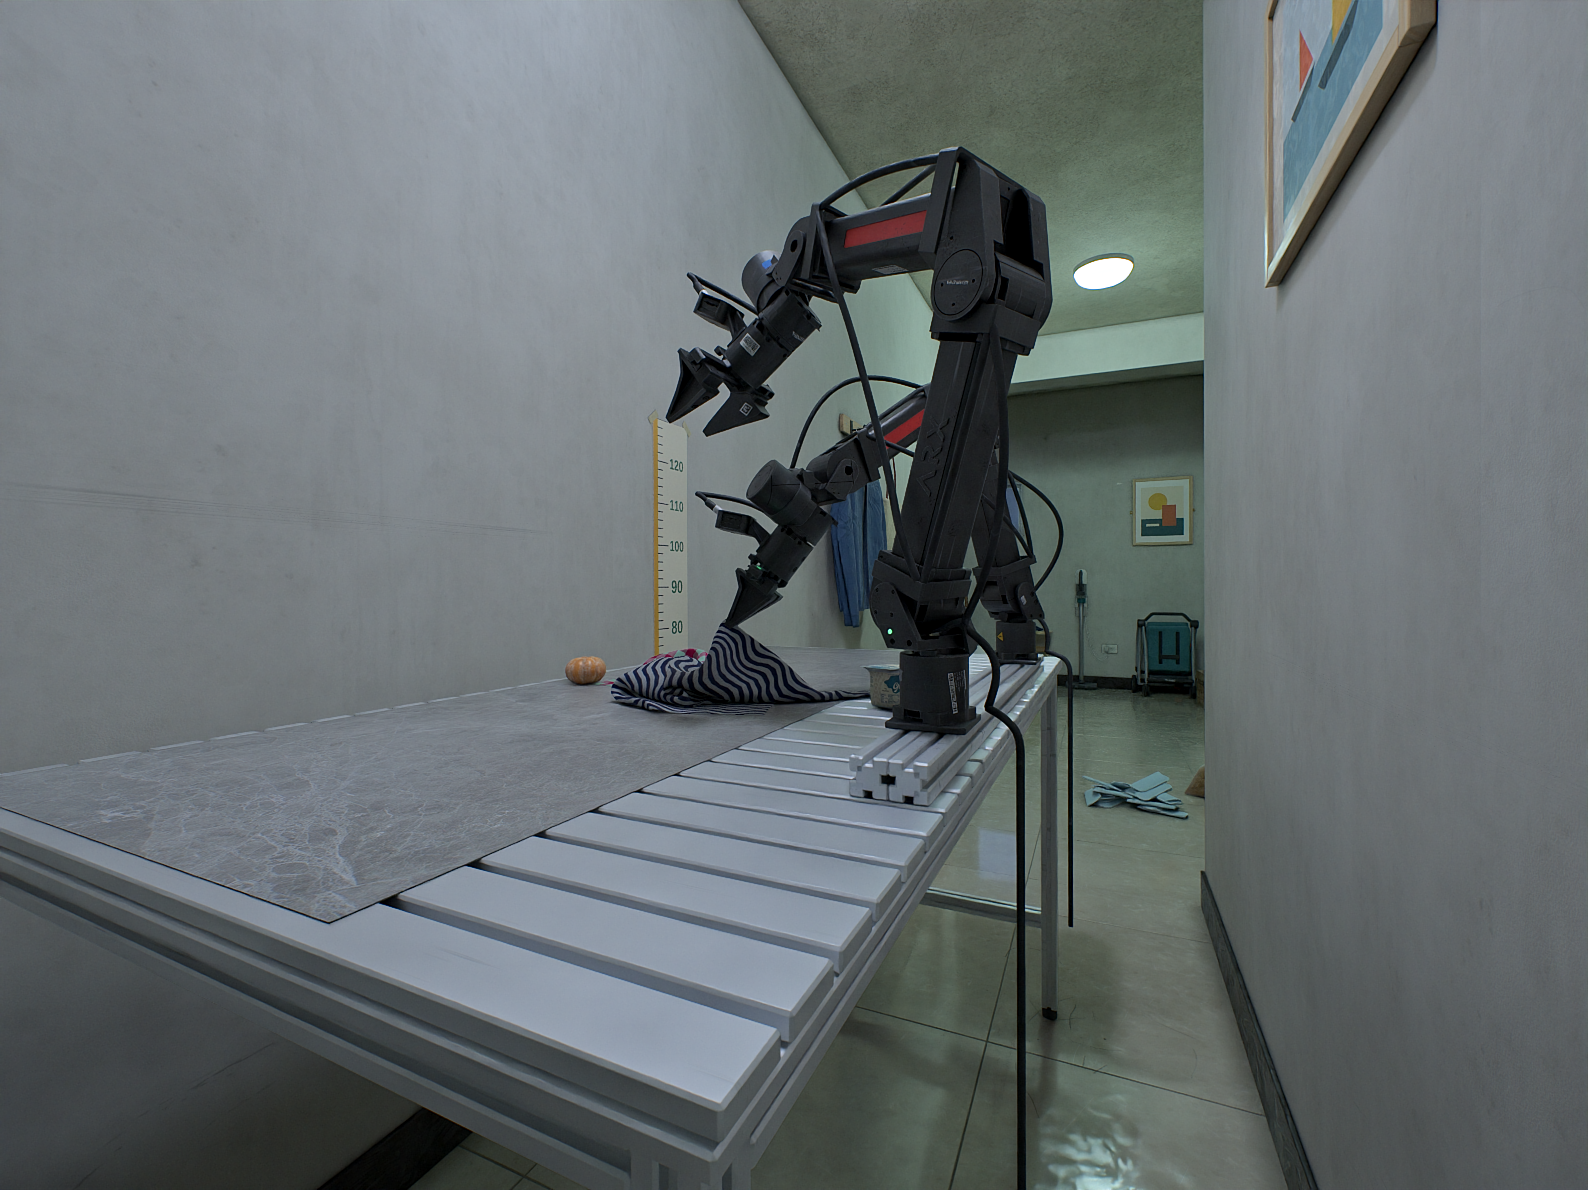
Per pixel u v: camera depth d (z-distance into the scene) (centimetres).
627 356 149.9
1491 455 49.5
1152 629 537.7
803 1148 108.3
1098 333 447.1
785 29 206.0
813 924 30.9
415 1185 101.9
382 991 26.9
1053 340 458.6
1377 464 69.9
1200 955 163.9
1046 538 599.3
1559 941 42.2
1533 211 44.6
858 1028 137.5
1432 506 58.3
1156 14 201.1
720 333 186.6
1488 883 50.0
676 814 45.8
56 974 67.9
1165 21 203.6
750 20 202.7
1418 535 60.9
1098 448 581.6
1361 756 74.4
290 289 87.6
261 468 84.5
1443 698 56.5
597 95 141.2
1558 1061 42.4
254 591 83.8
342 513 93.5
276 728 74.1
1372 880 71.4
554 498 129.8
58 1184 68.0
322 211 91.2
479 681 114.1
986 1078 123.4
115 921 39.5
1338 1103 81.9
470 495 112.5
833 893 34.3
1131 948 167.1
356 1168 94.1
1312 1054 92.0
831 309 263.5
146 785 52.7
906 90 231.7
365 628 96.4
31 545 66.3
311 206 90.0
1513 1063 47.0
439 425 107.3
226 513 81.1
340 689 93.2
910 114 243.5
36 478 66.7
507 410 119.6
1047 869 140.7
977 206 50.9
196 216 78.5
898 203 59.9
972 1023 138.9
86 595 69.9
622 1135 21.2
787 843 40.9
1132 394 570.6
